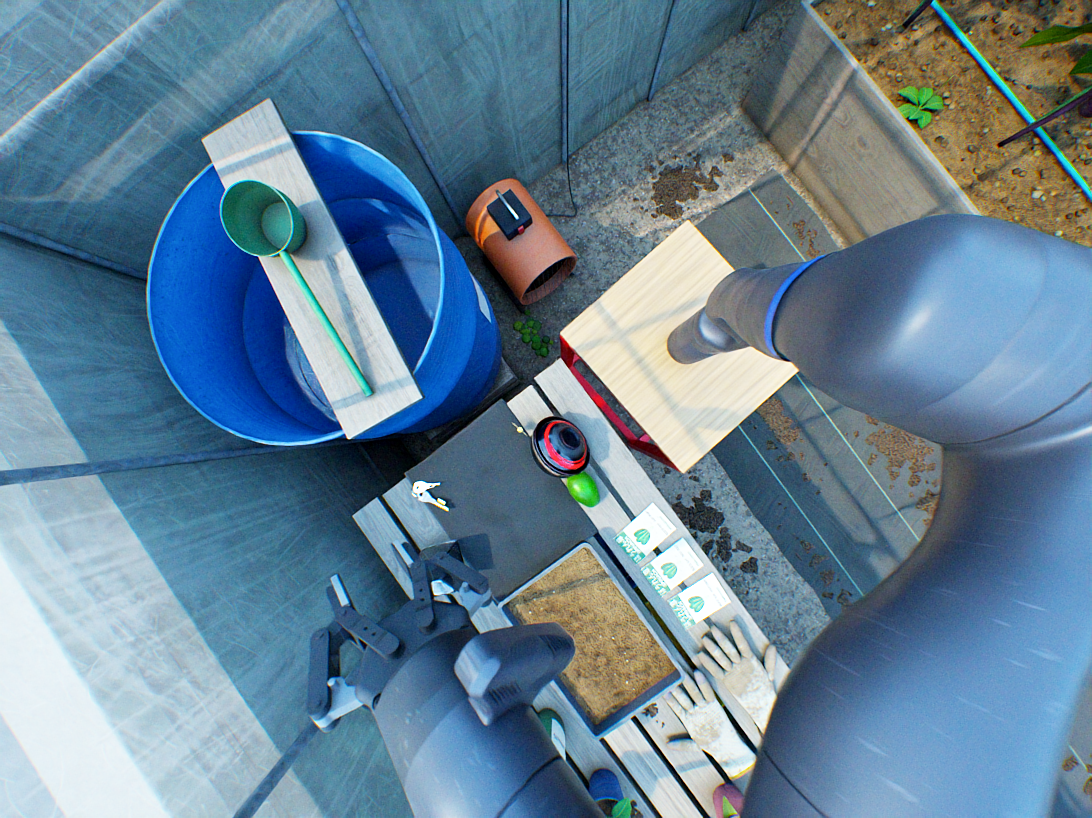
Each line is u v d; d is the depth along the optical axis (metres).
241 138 0.625
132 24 0.564
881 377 0.145
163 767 0.430
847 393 0.163
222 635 0.583
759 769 0.133
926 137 1.111
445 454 0.786
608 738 0.763
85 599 0.463
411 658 0.215
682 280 0.834
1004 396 0.129
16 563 0.430
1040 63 1.098
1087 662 0.104
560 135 1.489
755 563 1.455
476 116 1.149
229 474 0.784
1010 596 0.116
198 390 0.664
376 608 0.908
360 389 0.607
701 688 0.737
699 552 0.762
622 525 0.770
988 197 1.096
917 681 0.112
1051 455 0.131
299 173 0.619
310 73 0.774
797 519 1.450
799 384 1.458
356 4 0.723
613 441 0.774
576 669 0.732
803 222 1.465
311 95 0.811
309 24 0.704
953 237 0.129
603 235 1.504
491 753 0.174
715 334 0.622
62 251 0.657
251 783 0.499
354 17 0.664
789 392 1.459
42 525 0.470
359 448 1.226
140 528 0.577
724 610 0.758
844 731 0.114
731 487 1.465
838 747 0.113
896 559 1.430
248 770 0.505
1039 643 0.107
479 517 0.781
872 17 1.123
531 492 0.777
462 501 0.783
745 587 1.455
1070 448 0.127
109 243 0.797
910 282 0.132
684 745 0.737
